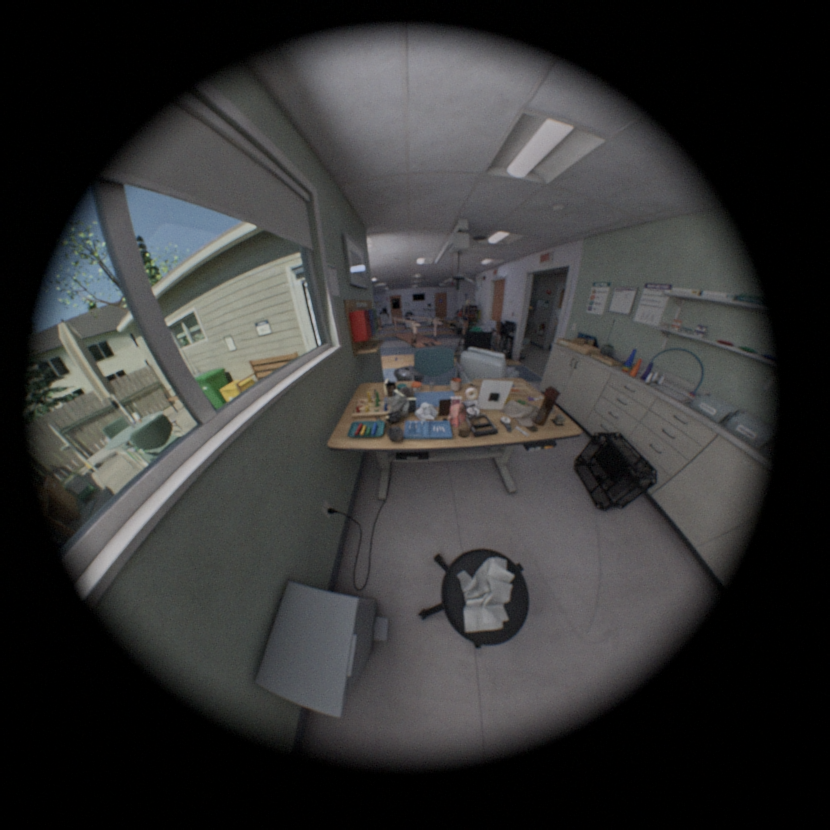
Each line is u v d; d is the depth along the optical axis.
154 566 0.116
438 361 1.931
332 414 1.026
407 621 0.569
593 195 0.623
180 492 0.205
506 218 1.366
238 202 0.293
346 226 1.118
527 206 1.055
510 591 0.405
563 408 1.862
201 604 0.159
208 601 0.176
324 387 0.939
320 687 0.163
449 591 0.451
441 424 0.900
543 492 1.108
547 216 1.133
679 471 0.516
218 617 0.176
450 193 1.041
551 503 1.013
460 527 1.015
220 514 0.291
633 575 0.416
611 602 0.372
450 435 0.816
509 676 0.279
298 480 0.643
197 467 0.253
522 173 0.667
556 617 0.434
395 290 10.754
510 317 3.709
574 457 1.314
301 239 0.652
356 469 1.376
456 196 1.080
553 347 1.976
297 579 0.484
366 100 0.268
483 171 0.724
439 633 0.506
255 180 0.312
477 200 1.111
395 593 0.699
